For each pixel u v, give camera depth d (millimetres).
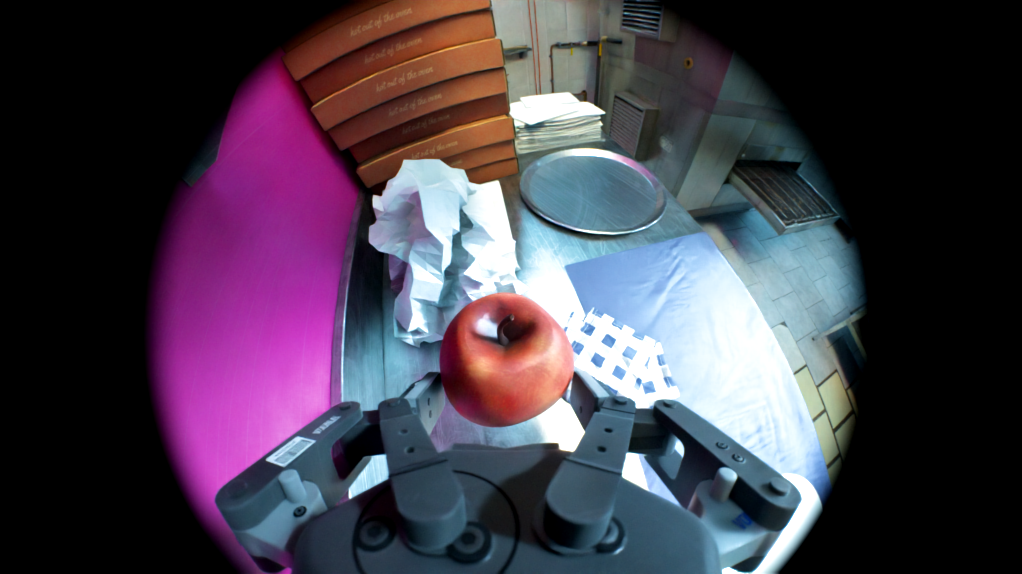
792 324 1073
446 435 321
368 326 364
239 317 162
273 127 208
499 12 1145
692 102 708
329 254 329
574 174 509
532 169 526
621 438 55
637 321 347
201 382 114
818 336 950
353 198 431
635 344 328
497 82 324
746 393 273
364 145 382
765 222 1421
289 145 244
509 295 121
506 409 101
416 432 60
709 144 795
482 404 100
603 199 462
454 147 424
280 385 195
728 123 686
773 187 869
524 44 1422
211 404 118
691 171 942
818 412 831
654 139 1060
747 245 1358
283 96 218
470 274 318
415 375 364
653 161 1154
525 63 1584
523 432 310
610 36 880
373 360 352
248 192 179
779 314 1119
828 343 958
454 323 115
